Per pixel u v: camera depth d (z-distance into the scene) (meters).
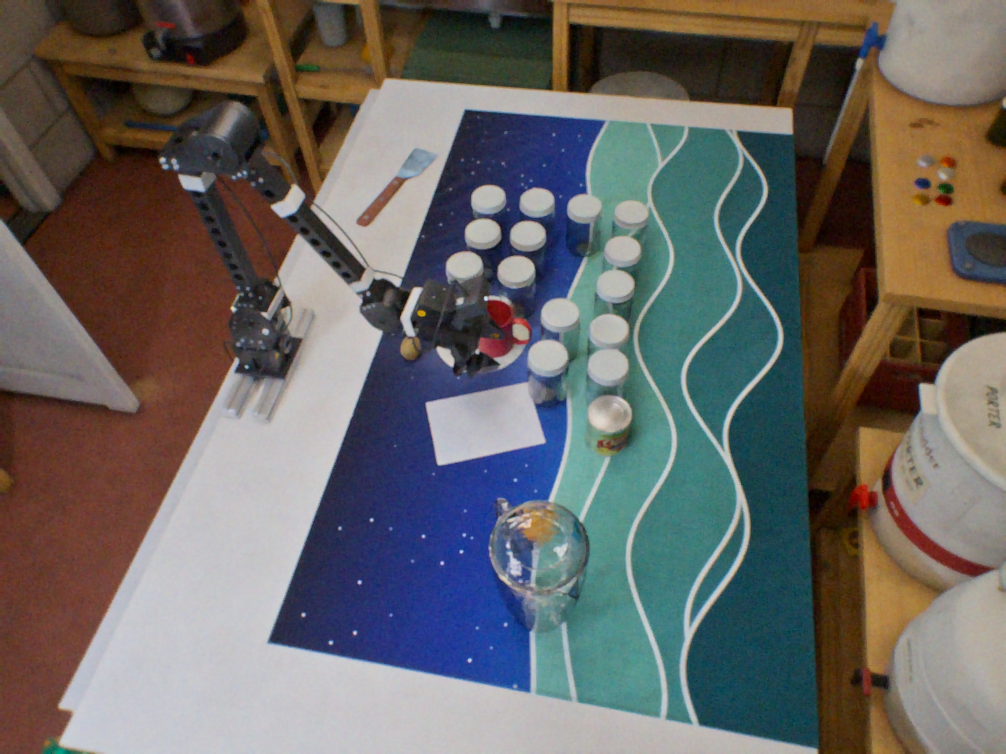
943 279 1.428
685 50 2.796
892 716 1.329
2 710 1.920
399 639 1.264
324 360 1.619
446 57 2.548
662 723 1.174
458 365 1.436
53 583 2.111
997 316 1.404
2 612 2.069
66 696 1.239
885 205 1.551
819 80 2.771
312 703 1.212
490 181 1.935
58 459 2.348
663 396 1.527
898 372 2.148
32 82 2.861
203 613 1.306
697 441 1.462
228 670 1.248
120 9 2.766
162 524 1.411
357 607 1.299
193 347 2.588
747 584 1.294
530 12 2.338
